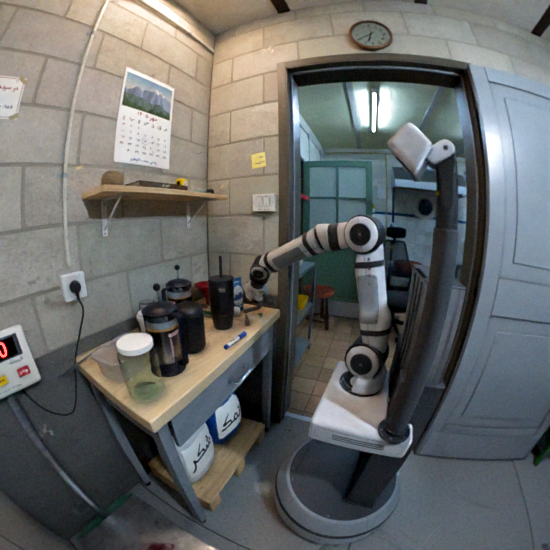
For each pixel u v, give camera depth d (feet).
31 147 1.316
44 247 1.694
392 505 1.792
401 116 7.331
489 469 1.957
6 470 0.872
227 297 2.901
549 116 0.947
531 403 1.727
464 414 2.520
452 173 0.949
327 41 2.488
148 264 3.094
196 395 1.914
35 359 1.593
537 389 1.677
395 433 1.364
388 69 2.426
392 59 2.166
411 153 1.025
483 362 2.337
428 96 5.202
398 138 1.051
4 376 1.054
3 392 1.002
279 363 4.144
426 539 1.326
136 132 2.457
